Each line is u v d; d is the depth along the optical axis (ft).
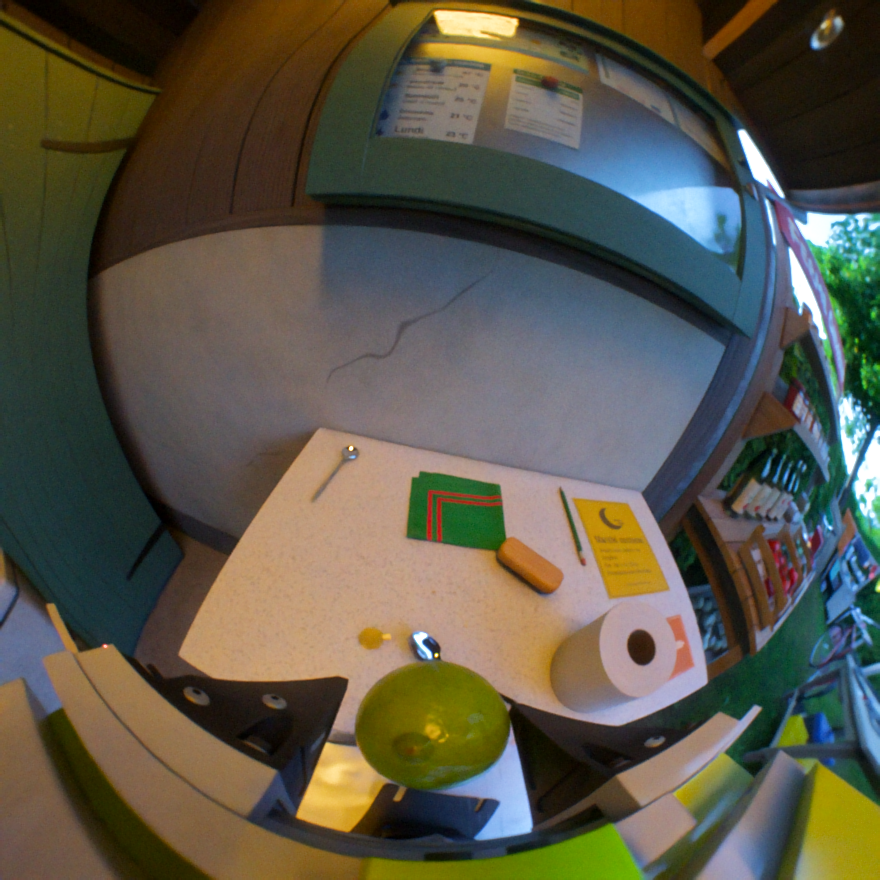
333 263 1.237
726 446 1.709
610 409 1.502
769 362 1.182
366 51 0.341
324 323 1.423
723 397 1.300
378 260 1.218
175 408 1.905
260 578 0.924
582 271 1.121
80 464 1.278
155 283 1.281
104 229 0.814
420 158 0.762
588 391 1.463
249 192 1.000
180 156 0.703
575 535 1.361
